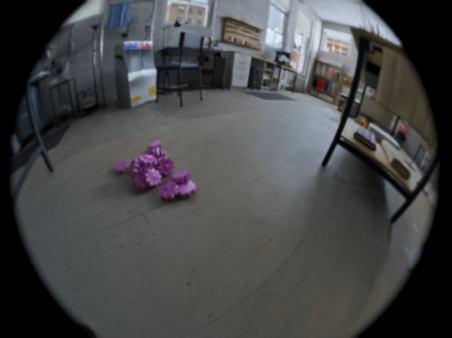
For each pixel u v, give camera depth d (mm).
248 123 1225
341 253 375
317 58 4542
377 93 341
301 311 236
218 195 578
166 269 331
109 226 391
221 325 219
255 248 414
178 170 669
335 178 740
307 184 676
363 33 250
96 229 365
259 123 1260
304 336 162
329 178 733
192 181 623
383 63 237
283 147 953
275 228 476
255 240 437
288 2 2234
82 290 177
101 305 173
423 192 705
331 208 555
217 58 2602
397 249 295
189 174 604
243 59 2374
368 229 441
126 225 413
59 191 424
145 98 1587
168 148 807
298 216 520
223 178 658
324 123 1730
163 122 1103
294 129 1276
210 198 562
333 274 315
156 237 405
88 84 1399
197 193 574
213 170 694
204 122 1149
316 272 334
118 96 1401
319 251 395
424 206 482
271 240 438
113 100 1873
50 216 307
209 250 399
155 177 563
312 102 3387
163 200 526
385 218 477
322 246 410
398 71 186
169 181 608
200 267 353
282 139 1053
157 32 1601
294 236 450
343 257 360
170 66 1243
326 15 2624
